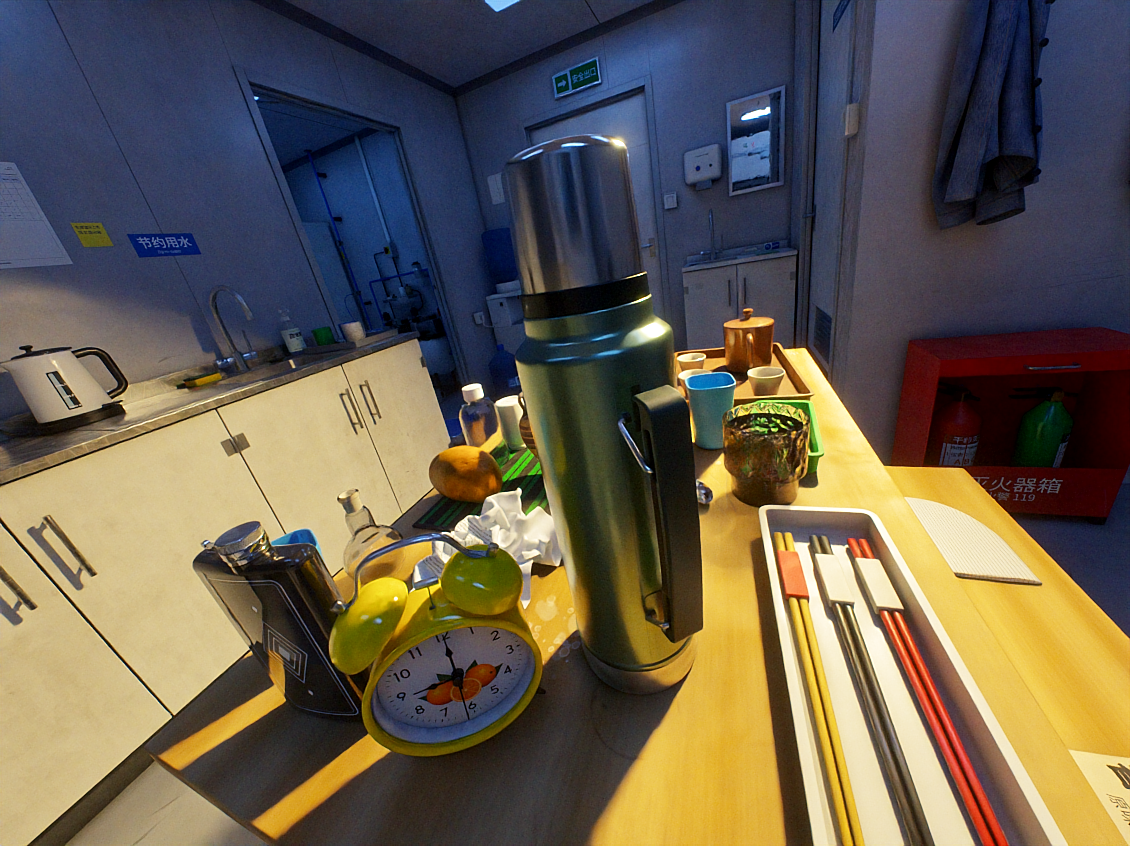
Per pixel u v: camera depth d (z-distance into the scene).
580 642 0.312
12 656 0.771
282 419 1.276
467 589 0.208
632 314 0.184
